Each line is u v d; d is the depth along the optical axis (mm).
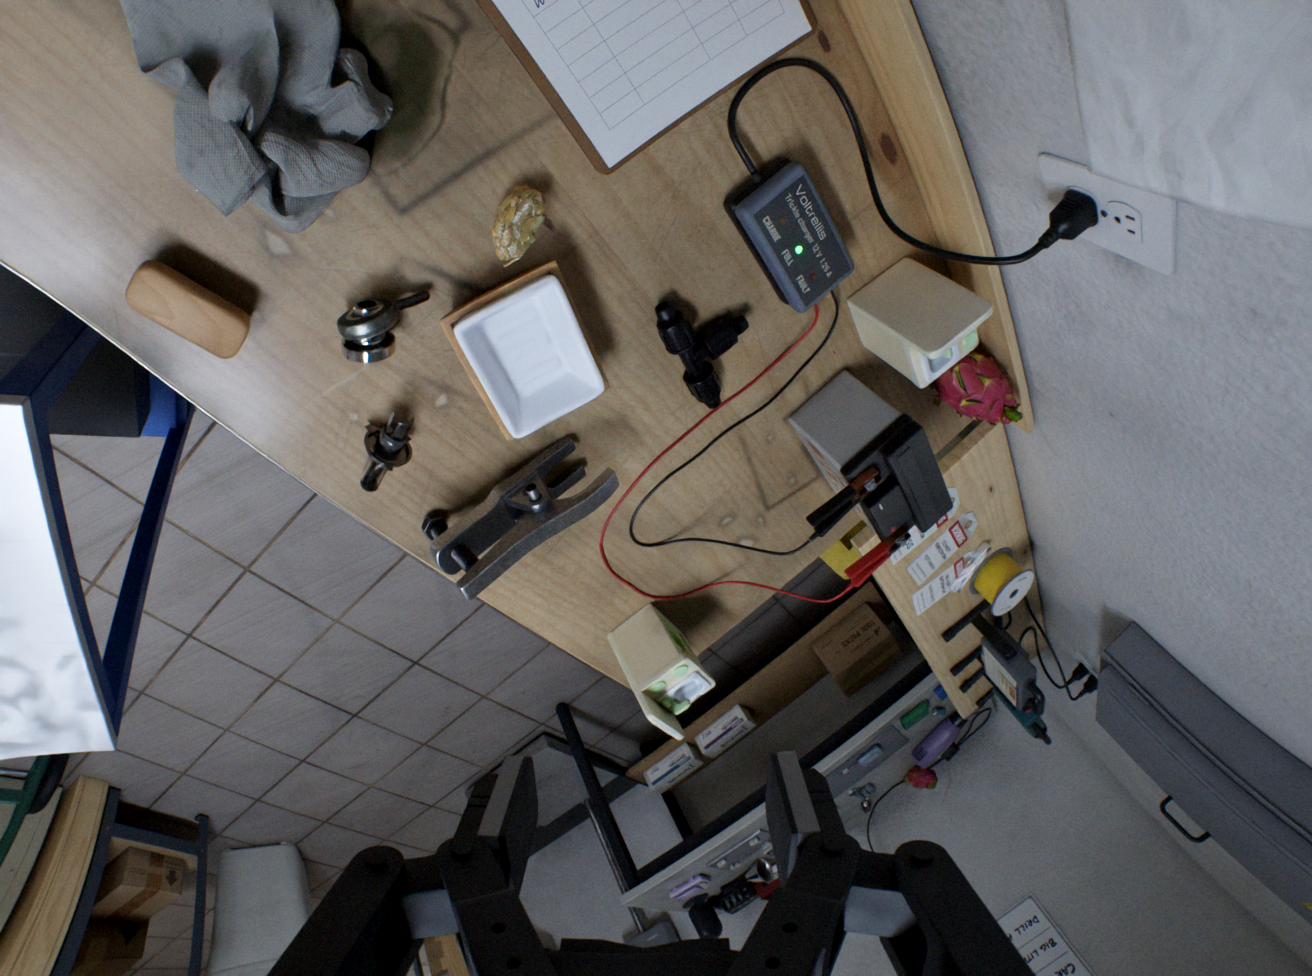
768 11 467
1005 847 1814
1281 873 740
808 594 2537
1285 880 747
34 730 574
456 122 445
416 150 446
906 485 659
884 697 1741
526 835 163
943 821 1973
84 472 1273
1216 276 374
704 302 609
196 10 334
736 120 519
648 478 703
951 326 576
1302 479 420
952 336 569
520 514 620
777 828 157
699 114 506
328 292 480
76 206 369
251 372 488
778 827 155
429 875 132
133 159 369
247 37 343
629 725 2593
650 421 663
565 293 516
